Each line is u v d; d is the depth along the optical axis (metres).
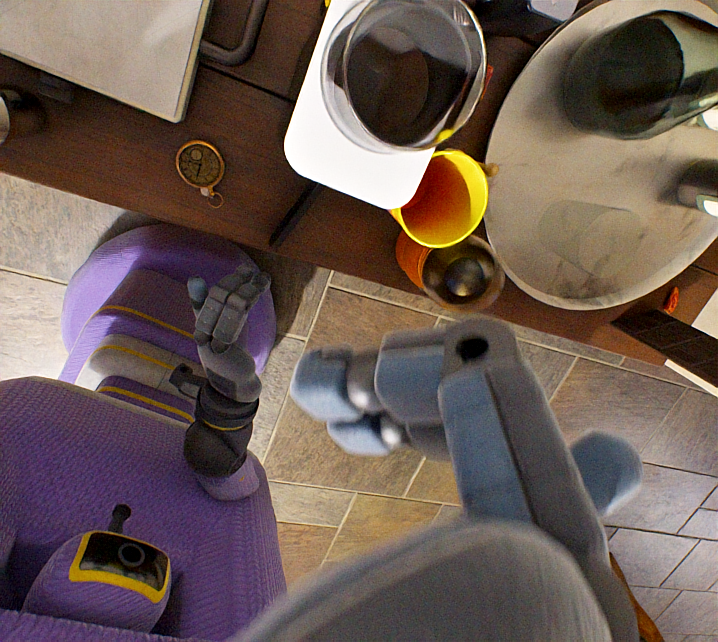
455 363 0.084
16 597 0.432
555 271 0.565
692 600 2.735
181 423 0.678
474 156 0.487
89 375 0.811
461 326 0.089
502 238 0.531
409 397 0.088
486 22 0.396
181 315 0.985
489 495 0.066
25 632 0.314
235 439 0.467
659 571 2.516
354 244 0.504
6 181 1.118
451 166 0.413
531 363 1.691
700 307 0.642
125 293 0.946
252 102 0.425
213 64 0.406
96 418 0.573
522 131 0.481
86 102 0.400
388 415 0.108
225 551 0.504
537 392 0.074
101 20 0.341
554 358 1.702
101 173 0.427
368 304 1.455
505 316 0.585
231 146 0.438
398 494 1.860
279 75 0.419
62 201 1.160
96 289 1.096
